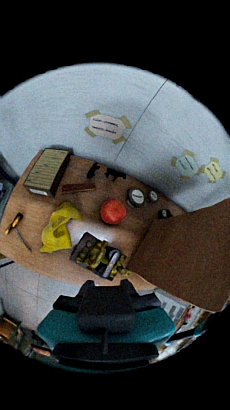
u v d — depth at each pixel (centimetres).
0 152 30.0
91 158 37.2
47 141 28.9
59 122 19.7
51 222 26.3
